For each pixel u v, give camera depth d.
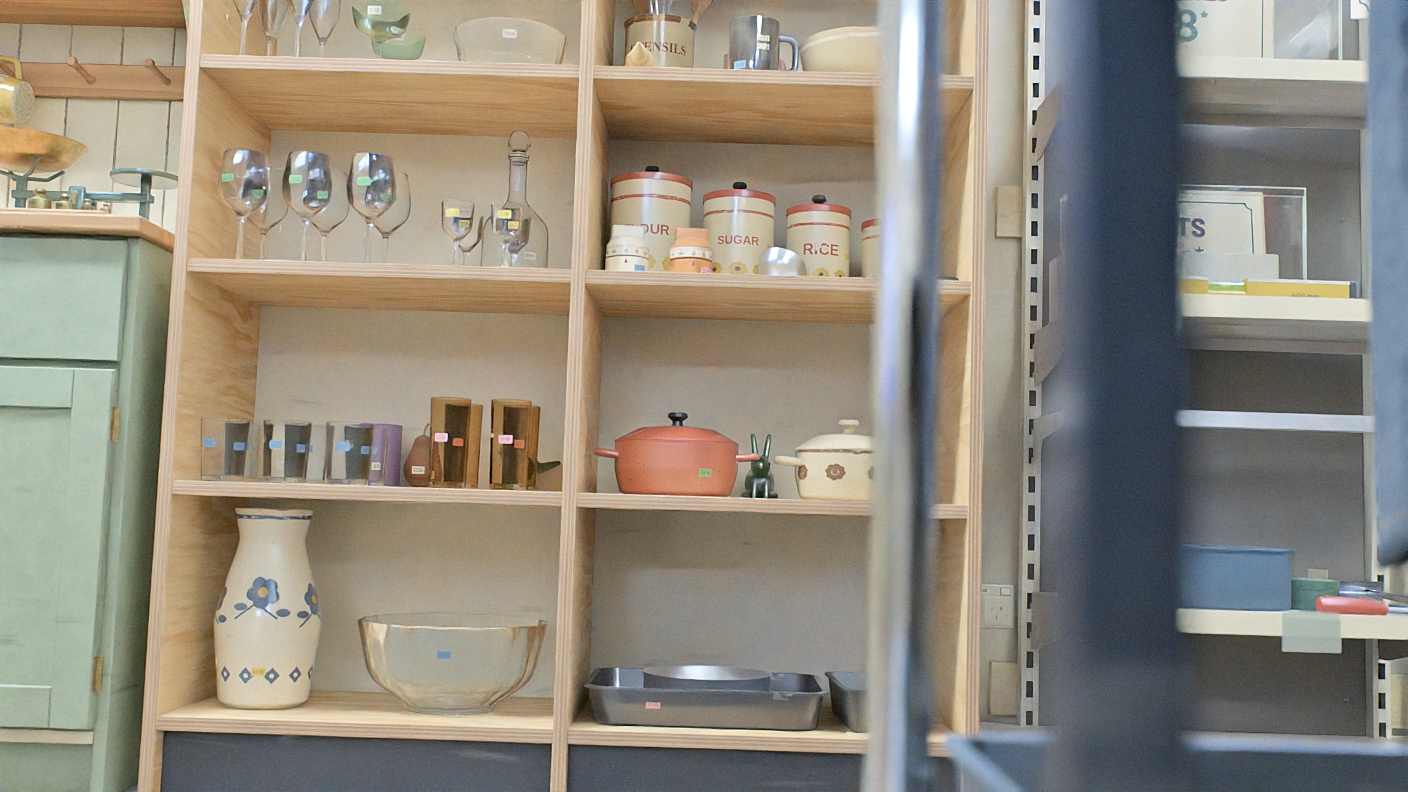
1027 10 2.494
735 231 2.301
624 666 2.417
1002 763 0.797
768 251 2.238
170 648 2.111
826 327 2.467
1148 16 0.281
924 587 0.649
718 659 2.417
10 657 2.030
